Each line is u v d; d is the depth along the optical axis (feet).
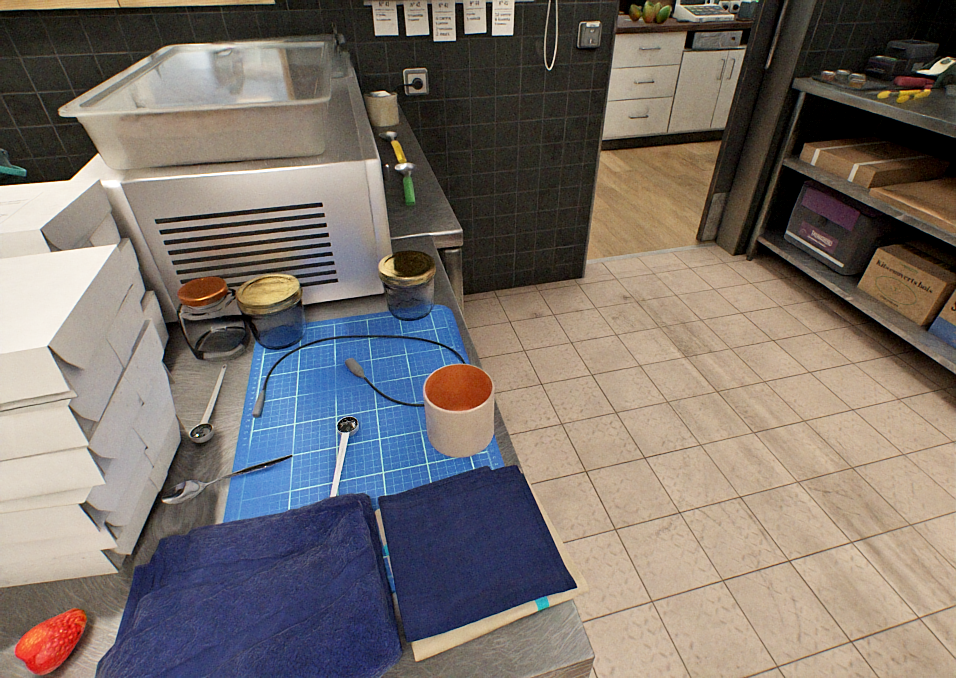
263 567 1.505
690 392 6.443
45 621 1.401
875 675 3.951
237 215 2.361
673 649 4.097
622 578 4.556
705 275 8.711
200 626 1.372
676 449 5.718
